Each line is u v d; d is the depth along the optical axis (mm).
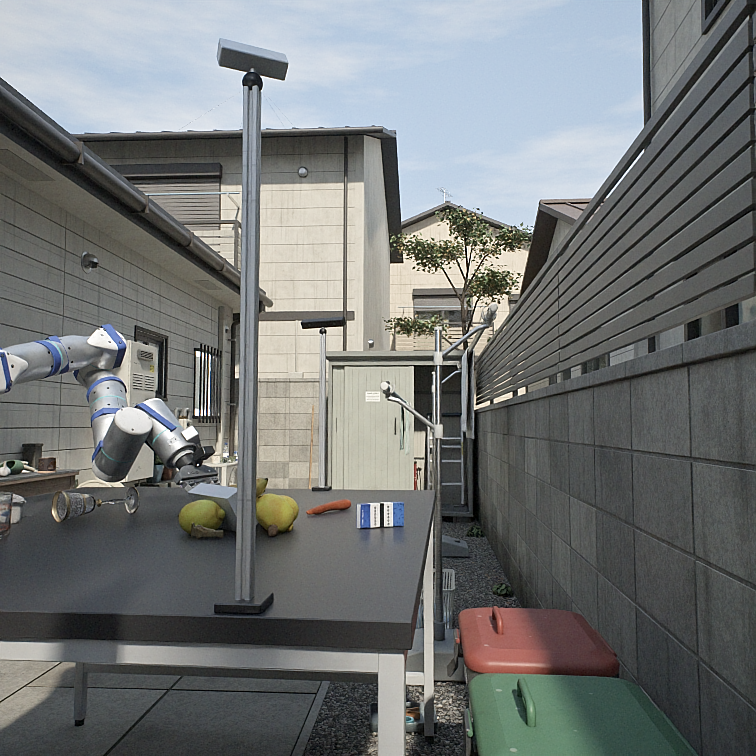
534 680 1324
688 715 1405
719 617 1251
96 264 4875
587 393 2267
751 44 1206
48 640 837
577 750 1044
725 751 1233
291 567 1079
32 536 1379
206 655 816
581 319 2497
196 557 1159
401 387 7355
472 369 4442
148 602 869
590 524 2234
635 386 1742
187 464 1789
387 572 1044
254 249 865
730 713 1210
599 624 2124
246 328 863
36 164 3753
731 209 1267
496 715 1169
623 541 1857
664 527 1534
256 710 2492
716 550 1260
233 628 805
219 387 7623
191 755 2159
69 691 2675
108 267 5144
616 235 2034
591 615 2228
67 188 4129
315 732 2323
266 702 2563
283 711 2483
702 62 1398
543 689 1280
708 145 1371
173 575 1022
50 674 2858
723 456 1227
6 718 2438
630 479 1789
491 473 5771
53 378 4392
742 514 1155
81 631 824
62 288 4503
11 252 3962
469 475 7224
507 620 1725
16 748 2215
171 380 6383
